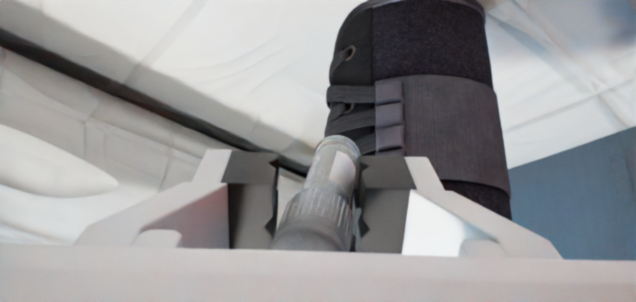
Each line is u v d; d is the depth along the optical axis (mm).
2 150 285
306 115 391
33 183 301
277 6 287
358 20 276
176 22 303
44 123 296
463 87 241
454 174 218
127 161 327
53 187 307
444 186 216
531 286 51
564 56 315
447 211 80
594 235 1157
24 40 323
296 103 376
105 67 347
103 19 303
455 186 217
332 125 255
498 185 222
